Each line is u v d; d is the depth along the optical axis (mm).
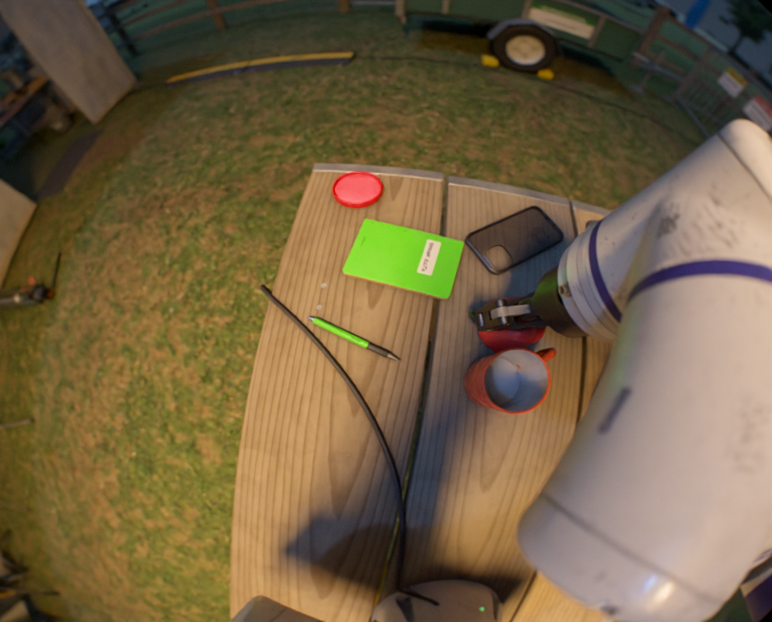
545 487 85
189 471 1015
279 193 1372
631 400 70
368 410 377
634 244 117
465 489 346
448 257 428
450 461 359
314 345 410
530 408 295
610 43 1175
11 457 972
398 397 387
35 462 980
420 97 1580
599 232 150
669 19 962
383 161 1407
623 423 68
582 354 403
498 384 380
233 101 1674
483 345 402
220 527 940
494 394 376
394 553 322
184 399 1106
